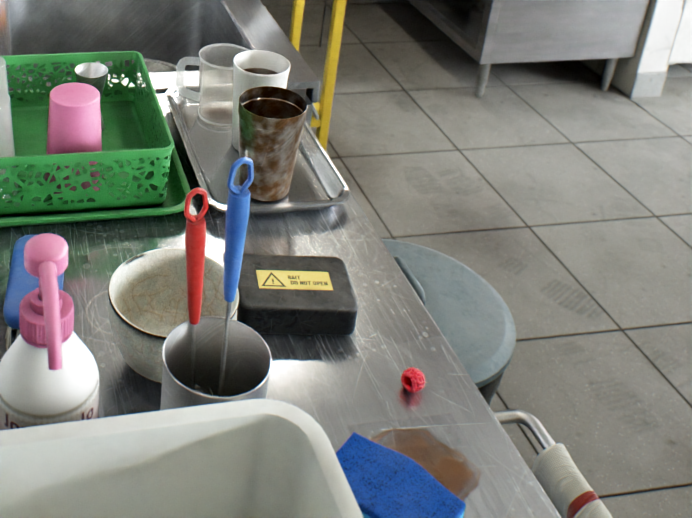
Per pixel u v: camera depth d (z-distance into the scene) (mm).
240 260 631
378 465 716
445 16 3356
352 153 2777
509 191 2619
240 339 718
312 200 1094
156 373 781
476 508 715
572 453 1771
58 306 558
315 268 928
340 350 869
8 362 633
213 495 625
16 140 1186
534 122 3009
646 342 2066
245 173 1083
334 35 2450
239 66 1184
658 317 2146
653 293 2226
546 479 776
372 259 999
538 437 808
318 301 882
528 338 2063
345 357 860
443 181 2653
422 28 3709
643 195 2630
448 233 2422
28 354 621
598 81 3324
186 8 1931
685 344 2066
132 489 608
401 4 3948
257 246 1012
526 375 1957
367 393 820
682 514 1655
